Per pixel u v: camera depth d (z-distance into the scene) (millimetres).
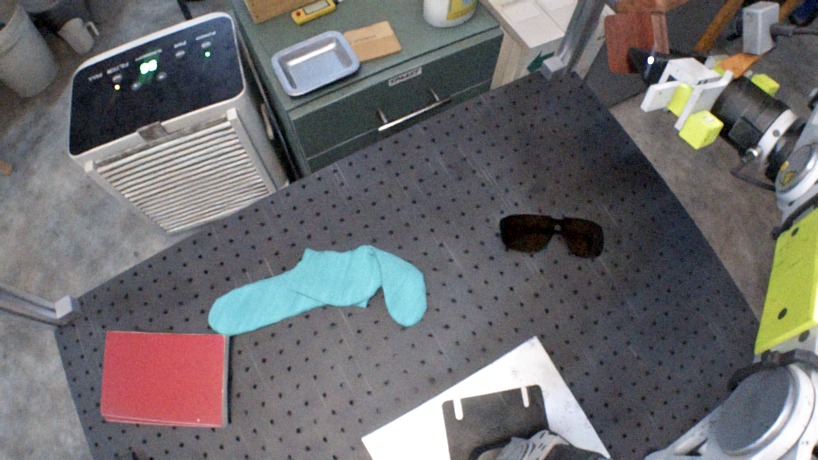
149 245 1464
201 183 1019
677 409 561
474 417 541
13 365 1281
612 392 571
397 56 740
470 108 730
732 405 162
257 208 659
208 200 1091
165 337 554
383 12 778
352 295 598
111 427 534
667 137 1673
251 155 986
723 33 1923
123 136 815
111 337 549
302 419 553
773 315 183
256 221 651
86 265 1429
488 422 539
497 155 699
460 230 652
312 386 569
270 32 758
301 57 729
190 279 620
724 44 1844
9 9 1530
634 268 636
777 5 278
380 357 586
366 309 608
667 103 338
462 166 690
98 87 861
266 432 545
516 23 1032
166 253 629
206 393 530
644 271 635
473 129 715
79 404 542
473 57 791
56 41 1832
